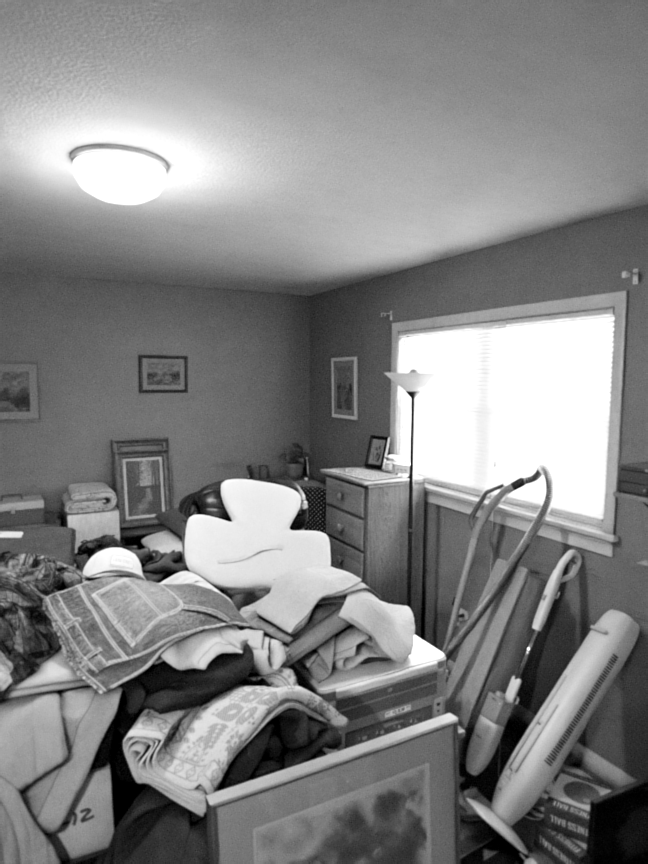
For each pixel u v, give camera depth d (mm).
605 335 2424
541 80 1307
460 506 3246
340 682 1937
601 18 1070
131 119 1526
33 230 2685
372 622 2028
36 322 3875
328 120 1533
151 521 4215
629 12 1049
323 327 4635
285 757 1394
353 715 1933
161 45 1179
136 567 1743
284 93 1386
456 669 2599
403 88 1357
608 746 2465
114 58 1226
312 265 3528
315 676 1952
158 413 4322
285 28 1121
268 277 3956
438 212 2380
